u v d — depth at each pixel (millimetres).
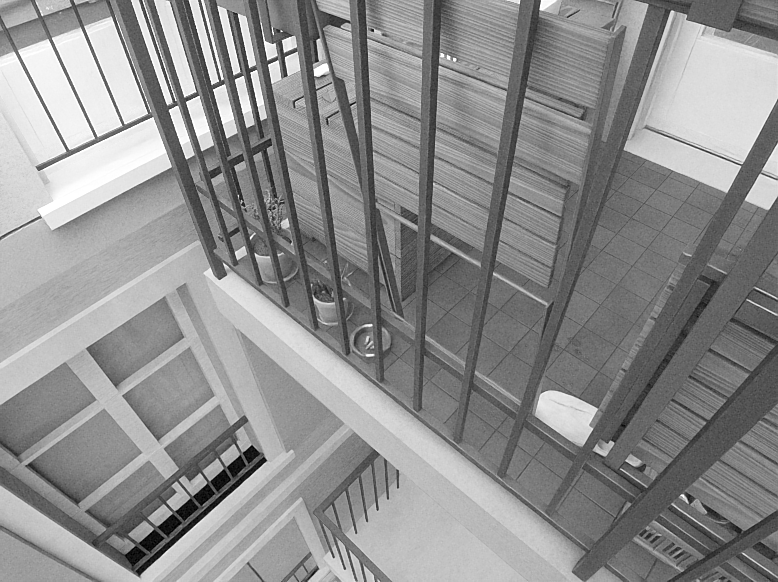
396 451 1270
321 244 1624
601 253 1573
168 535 3404
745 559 705
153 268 2217
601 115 493
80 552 2730
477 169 701
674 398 689
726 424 533
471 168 709
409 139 762
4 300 1802
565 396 1194
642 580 891
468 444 1071
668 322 533
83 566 2807
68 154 1747
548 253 721
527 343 1358
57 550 2587
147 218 2082
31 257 1802
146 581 3305
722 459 689
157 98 1128
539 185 639
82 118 1899
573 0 1750
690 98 1865
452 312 1433
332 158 1270
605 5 1688
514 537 1067
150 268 2214
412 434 1212
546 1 1513
